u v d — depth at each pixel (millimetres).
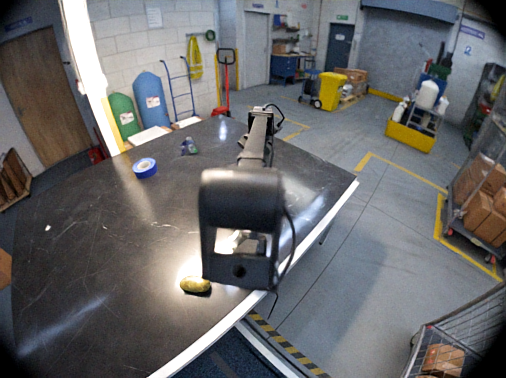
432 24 3124
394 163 2398
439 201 1810
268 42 4787
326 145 2723
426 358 630
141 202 907
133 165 1152
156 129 2206
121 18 1751
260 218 185
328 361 867
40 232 724
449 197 1609
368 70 5111
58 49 1804
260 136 360
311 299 1177
